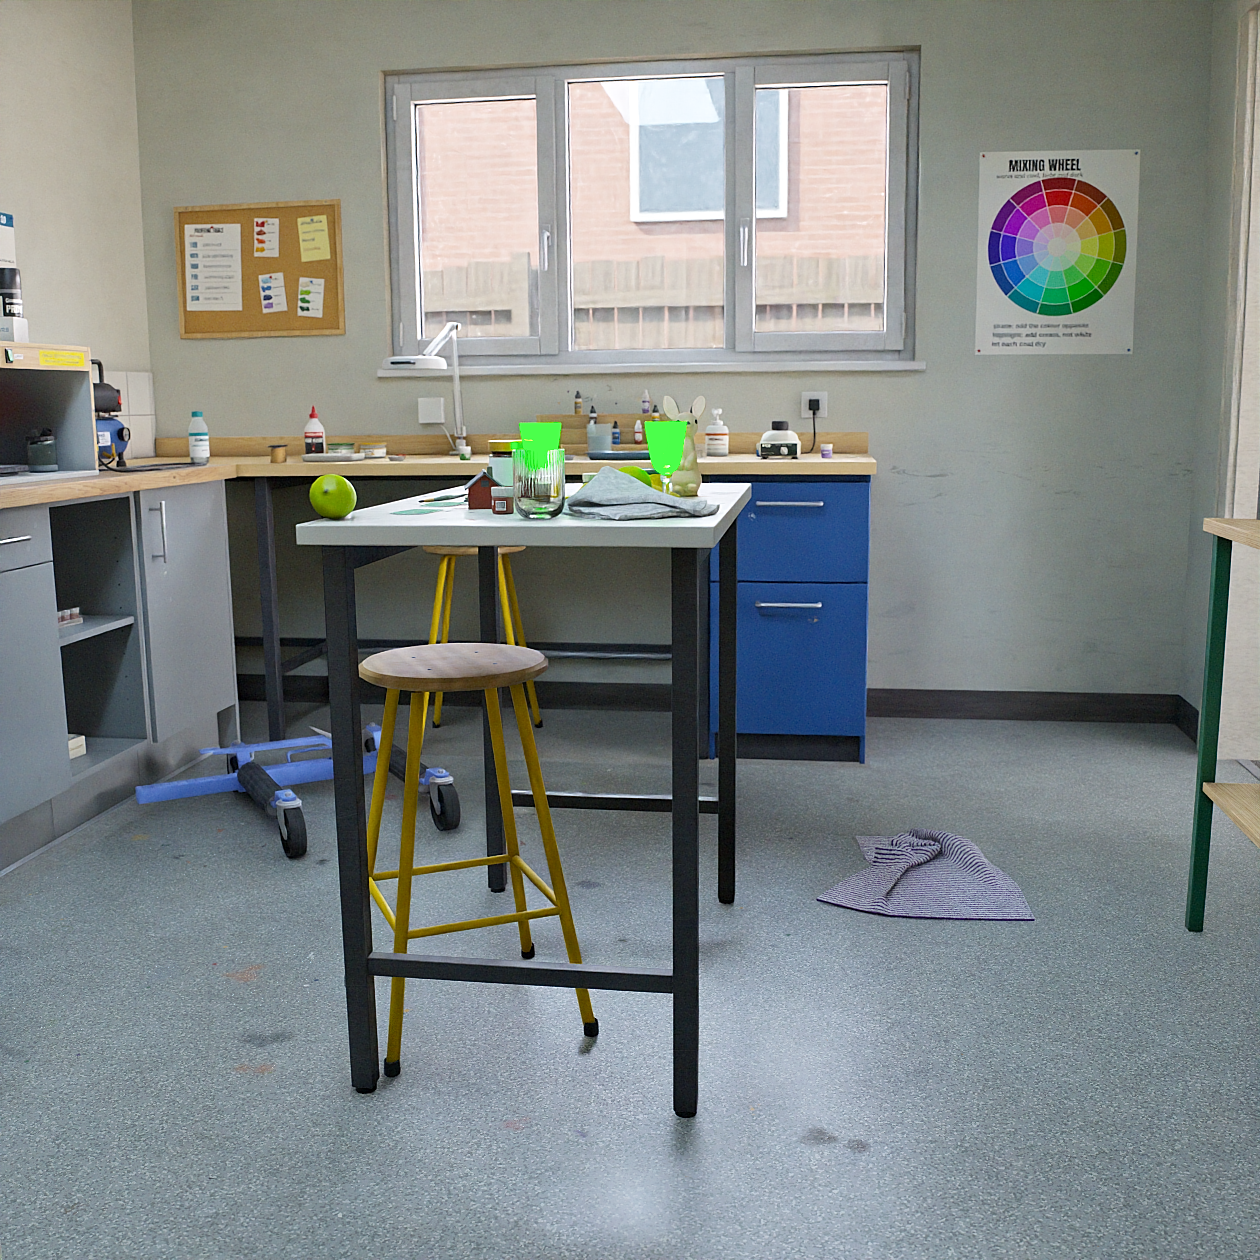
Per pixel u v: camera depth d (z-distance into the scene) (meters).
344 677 1.880
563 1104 1.964
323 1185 1.754
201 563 3.777
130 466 3.867
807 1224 1.662
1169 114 3.939
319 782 3.684
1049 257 4.064
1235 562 3.712
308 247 4.403
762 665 3.796
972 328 4.138
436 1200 1.721
